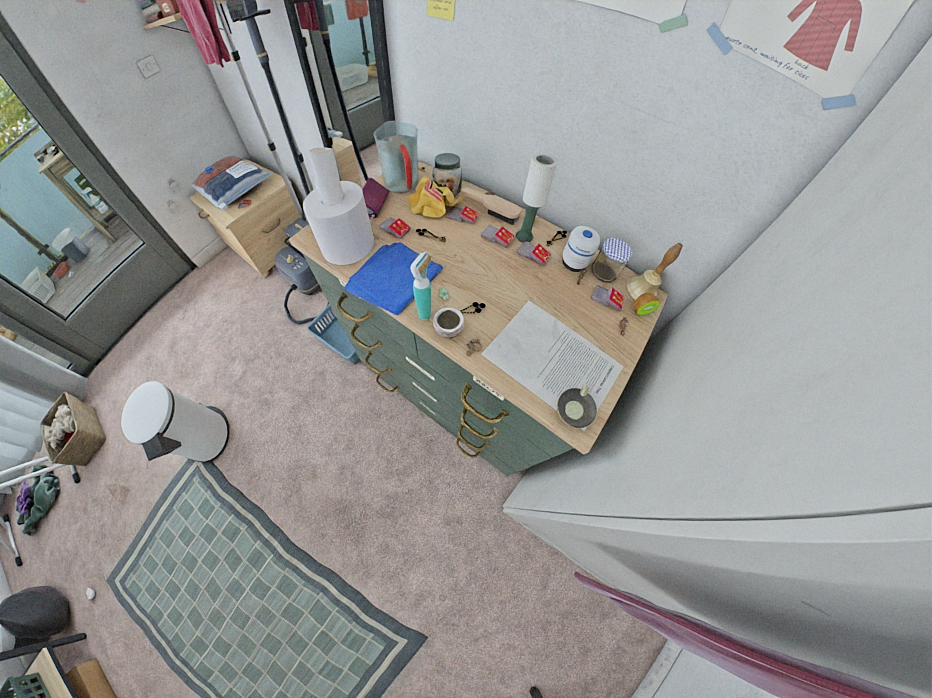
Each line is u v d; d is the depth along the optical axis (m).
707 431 0.310
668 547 0.287
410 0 0.479
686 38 0.298
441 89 0.642
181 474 1.257
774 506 0.163
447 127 0.729
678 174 0.475
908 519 0.071
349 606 1.071
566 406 0.549
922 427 0.081
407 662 0.982
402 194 0.793
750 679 0.195
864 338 0.146
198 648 0.929
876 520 0.087
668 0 0.269
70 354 1.309
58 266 1.829
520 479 1.305
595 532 0.453
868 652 0.139
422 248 0.705
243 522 1.189
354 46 0.638
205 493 1.229
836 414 0.148
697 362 0.443
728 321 0.408
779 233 0.358
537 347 0.602
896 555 0.074
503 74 0.531
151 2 0.599
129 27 0.690
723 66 0.295
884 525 0.082
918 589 0.072
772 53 0.235
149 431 0.921
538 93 0.525
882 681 0.143
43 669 0.569
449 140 0.760
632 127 0.467
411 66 0.628
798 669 0.114
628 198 0.584
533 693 0.892
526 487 1.088
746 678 0.201
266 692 0.882
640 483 0.385
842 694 0.078
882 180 0.159
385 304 0.630
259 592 1.068
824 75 0.206
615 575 0.753
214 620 0.994
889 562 0.079
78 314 1.263
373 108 0.795
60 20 0.464
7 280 0.854
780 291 0.297
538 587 1.115
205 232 1.704
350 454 1.340
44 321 1.095
